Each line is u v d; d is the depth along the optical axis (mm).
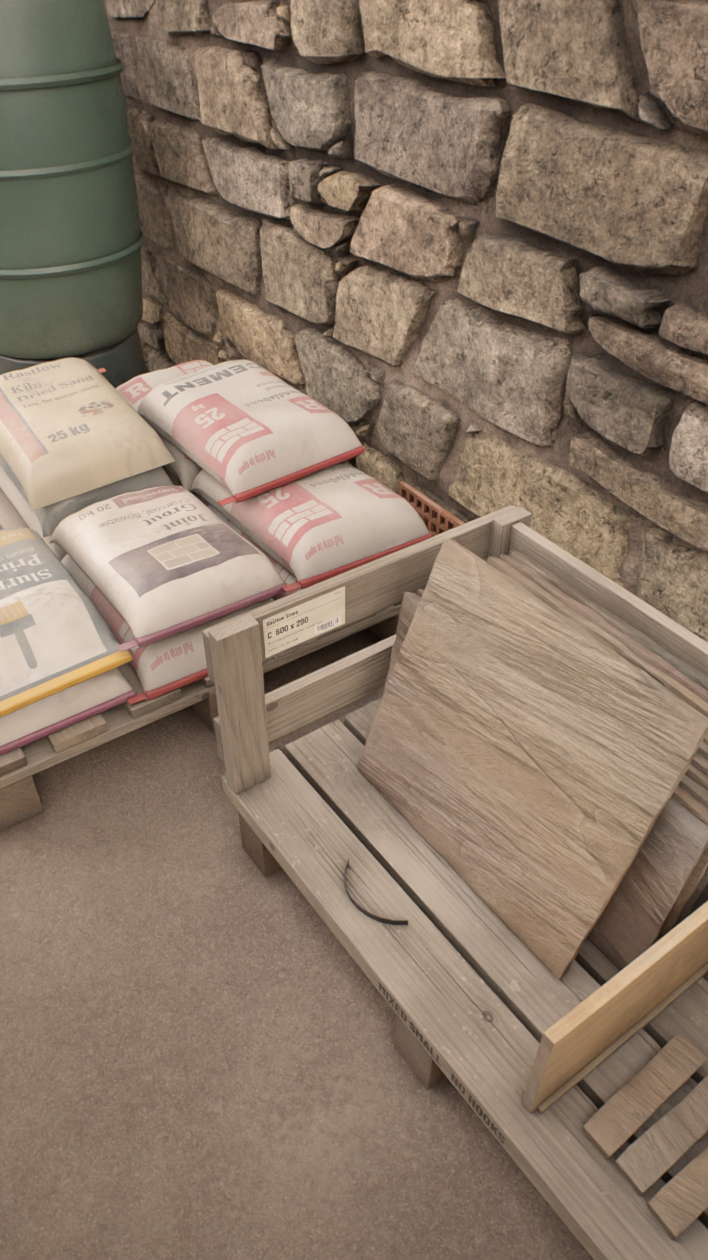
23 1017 1305
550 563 1480
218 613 1642
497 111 1411
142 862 1528
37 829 1579
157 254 2690
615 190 1274
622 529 1530
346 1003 1334
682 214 1200
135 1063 1256
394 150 1634
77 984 1350
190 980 1359
